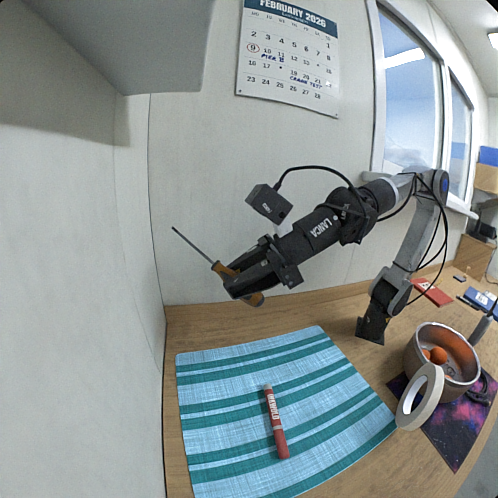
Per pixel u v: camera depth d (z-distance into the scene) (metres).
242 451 0.199
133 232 0.251
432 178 0.253
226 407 0.271
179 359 0.357
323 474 0.154
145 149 0.291
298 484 0.145
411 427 0.155
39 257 0.069
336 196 0.266
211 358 0.370
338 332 0.450
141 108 0.230
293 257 0.256
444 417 0.169
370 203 0.247
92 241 0.134
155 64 0.105
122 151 0.188
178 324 0.456
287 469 0.170
